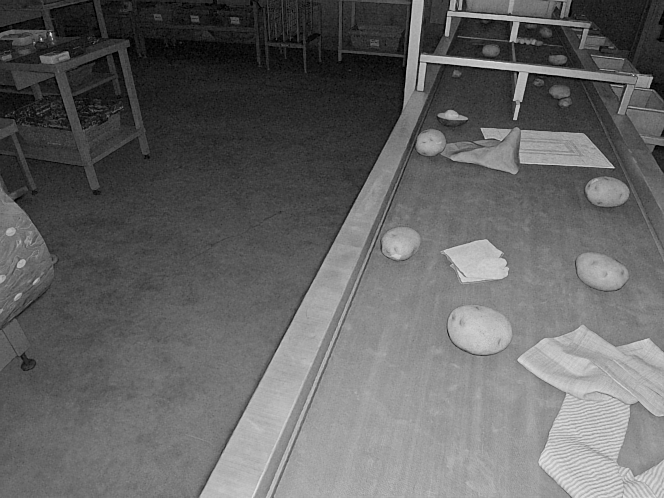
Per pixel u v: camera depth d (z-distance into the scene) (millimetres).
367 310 800
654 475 537
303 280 2153
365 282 860
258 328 1905
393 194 1142
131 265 2234
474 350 688
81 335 1860
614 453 579
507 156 1221
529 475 562
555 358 709
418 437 606
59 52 2366
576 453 565
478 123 1511
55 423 1531
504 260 860
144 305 2009
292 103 4119
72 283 2122
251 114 3894
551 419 626
